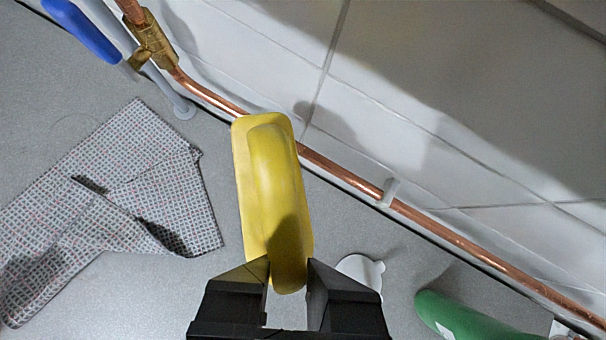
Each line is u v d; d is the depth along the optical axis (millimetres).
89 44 181
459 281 461
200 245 416
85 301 382
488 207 248
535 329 460
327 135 294
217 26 209
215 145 457
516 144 155
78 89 447
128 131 440
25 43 452
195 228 421
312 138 328
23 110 428
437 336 436
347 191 512
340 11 136
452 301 381
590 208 172
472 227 317
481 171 199
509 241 296
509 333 279
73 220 386
